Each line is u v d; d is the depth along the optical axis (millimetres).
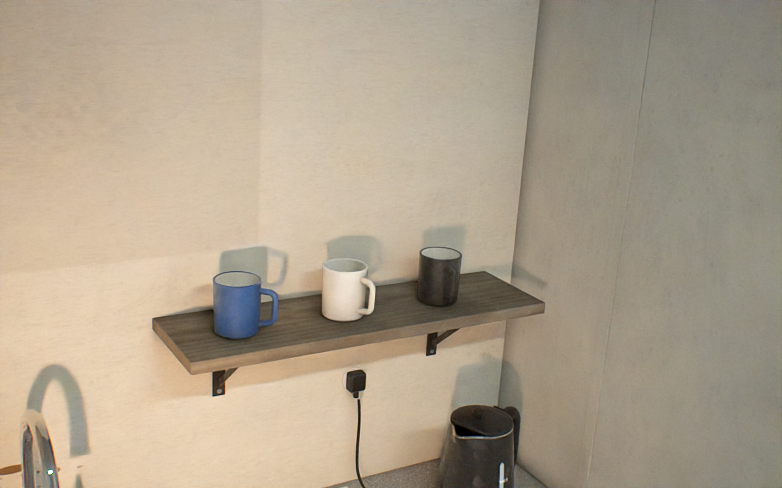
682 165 1578
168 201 1576
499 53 1832
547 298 1919
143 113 1512
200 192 1601
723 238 1521
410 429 1999
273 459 1840
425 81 1765
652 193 1643
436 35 1748
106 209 1526
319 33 1627
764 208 1448
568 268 1854
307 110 1658
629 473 1766
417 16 1716
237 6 1539
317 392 1847
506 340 2054
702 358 1585
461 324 1720
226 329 1548
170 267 1613
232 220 1646
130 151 1519
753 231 1470
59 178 1474
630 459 1760
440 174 1845
